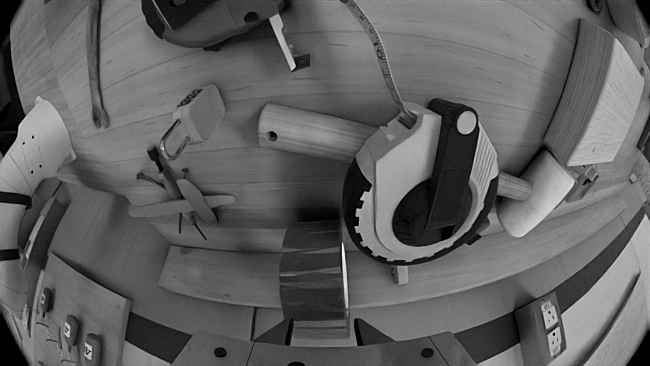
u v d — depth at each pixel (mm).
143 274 272
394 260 141
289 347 80
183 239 278
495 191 115
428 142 95
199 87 121
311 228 188
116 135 138
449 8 87
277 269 274
